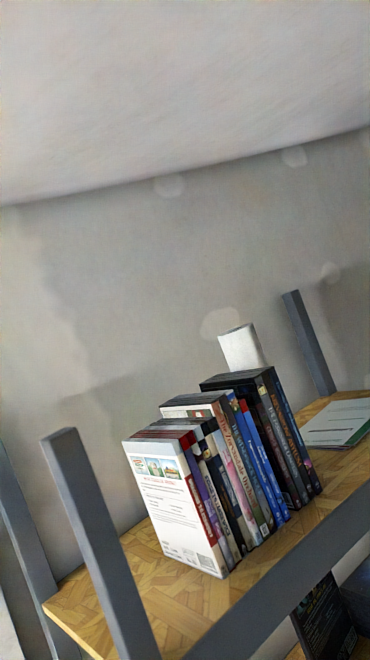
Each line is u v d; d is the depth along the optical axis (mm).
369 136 1454
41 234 875
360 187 1401
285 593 600
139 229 987
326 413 1013
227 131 924
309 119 1093
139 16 477
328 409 1032
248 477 660
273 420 698
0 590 743
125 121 690
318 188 1306
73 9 433
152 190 1019
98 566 485
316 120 1128
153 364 955
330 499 698
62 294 877
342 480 737
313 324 1219
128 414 910
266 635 576
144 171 957
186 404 690
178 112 736
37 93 535
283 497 711
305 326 1135
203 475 624
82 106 600
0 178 721
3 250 835
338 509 669
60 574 807
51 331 856
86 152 745
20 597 772
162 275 999
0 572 762
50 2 416
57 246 887
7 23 420
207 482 626
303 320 1135
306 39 685
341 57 810
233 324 1081
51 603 733
